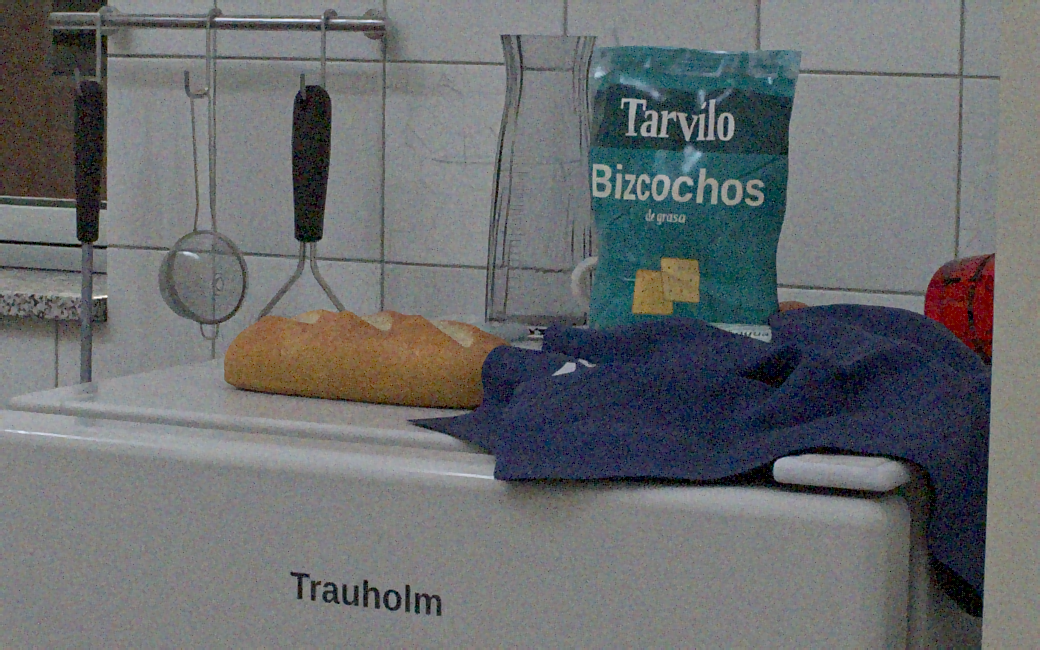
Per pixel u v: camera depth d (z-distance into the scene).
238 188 2.263
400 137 2.194
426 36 2.176
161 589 1.553
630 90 1.781
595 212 1.800
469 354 1.634
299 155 2.138
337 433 1.569
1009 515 1.273
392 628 1.490
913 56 2.006
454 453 1.504
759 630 1.398
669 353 1.569
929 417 1.436
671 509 1.413
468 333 1.653
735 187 1.741
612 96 1.787
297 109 2.138
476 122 2.163
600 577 1.434
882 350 1.498
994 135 1.985
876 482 1.372
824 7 2.032
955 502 1.446
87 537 1.572
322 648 1.510
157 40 2.284
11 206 2.564
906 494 1.426
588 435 1.479
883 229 2.027
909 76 2.010
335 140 2.219
